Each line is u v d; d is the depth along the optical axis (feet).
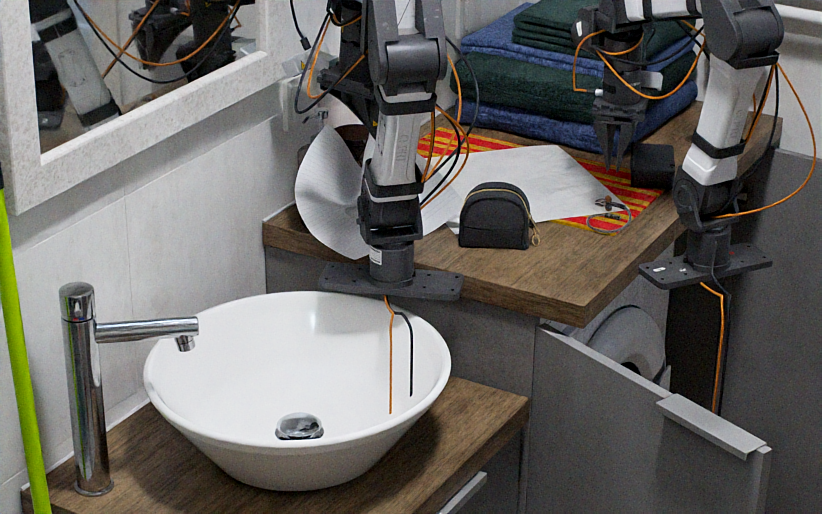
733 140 7.557
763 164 9.915
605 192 8.708
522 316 7.785
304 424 7.416
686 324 10.628
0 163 6.340
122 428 7.595
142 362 7.732
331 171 8.098
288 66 7.917
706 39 7.326
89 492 7.079
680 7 7.533
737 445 6.816
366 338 7.810
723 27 7.211
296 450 6.708
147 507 7.016
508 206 7.989
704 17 7.303
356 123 8.989
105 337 6.818
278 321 7.869
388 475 7.270
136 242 7.480
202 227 7.920
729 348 10.523
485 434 7.587
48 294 7.008
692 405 7.111
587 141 9.216
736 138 7.561
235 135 7.989
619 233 8.284
